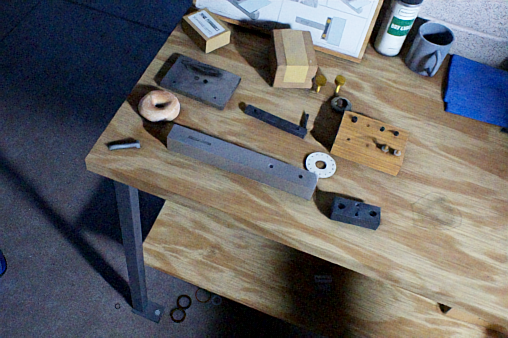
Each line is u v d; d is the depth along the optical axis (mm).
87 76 2421
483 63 1331
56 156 2149
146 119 1134
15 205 2003
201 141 1062
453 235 1022
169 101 1139
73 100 2330
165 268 1579
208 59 1257
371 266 971
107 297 1821
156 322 1779
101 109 2312
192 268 1585
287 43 1205
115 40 2574
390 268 971
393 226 1024
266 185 1058
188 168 1068
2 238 1920
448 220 1041
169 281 1872
